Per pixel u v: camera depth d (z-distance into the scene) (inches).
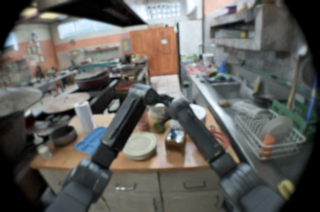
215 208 32.20
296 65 33.69
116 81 103.39
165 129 39.30
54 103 65.12
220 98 54.20
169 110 19.01
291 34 35.65
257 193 10.01
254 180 11.37
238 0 64.24
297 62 32.95
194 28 133.29
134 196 33.09
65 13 57.67
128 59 163.75
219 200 32.75
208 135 15.81
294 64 37.45
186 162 28.19
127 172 28.89
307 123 24.81
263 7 33.60
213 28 81.42
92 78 83.93
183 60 135.98
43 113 66.98
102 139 15.40
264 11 34.02
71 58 257.25
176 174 28.93
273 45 37.65
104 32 236.46
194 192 31.44
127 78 110.13
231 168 13.54
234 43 53.70
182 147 28.57
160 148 32.66
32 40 198.03
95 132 40.99
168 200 33.20
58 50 251.32
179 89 172.88
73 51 250.78
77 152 33.75
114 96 100.30
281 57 42.57
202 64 120.10
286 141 29.12
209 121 40.71
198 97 73.72
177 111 18.38
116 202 34.58
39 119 64.14
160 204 34.14
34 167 30.58
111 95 92.35
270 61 48.91
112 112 132.90
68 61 259.83
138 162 29.44
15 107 25.88
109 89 89.81
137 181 30.47
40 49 216.06
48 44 234.35
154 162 29.05
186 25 132.54
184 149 31.59
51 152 34.21
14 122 31.36
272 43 37.45
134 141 33.41
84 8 76.90
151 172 28.98
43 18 187.45
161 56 225.31
